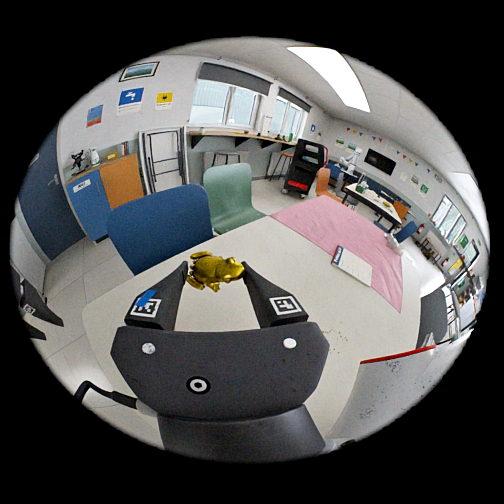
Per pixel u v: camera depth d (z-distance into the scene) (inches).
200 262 5.76
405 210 75.87
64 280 25.90
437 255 77.59
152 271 10.90
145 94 17.70
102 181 30.37
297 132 103.86
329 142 130.42
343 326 9.45
